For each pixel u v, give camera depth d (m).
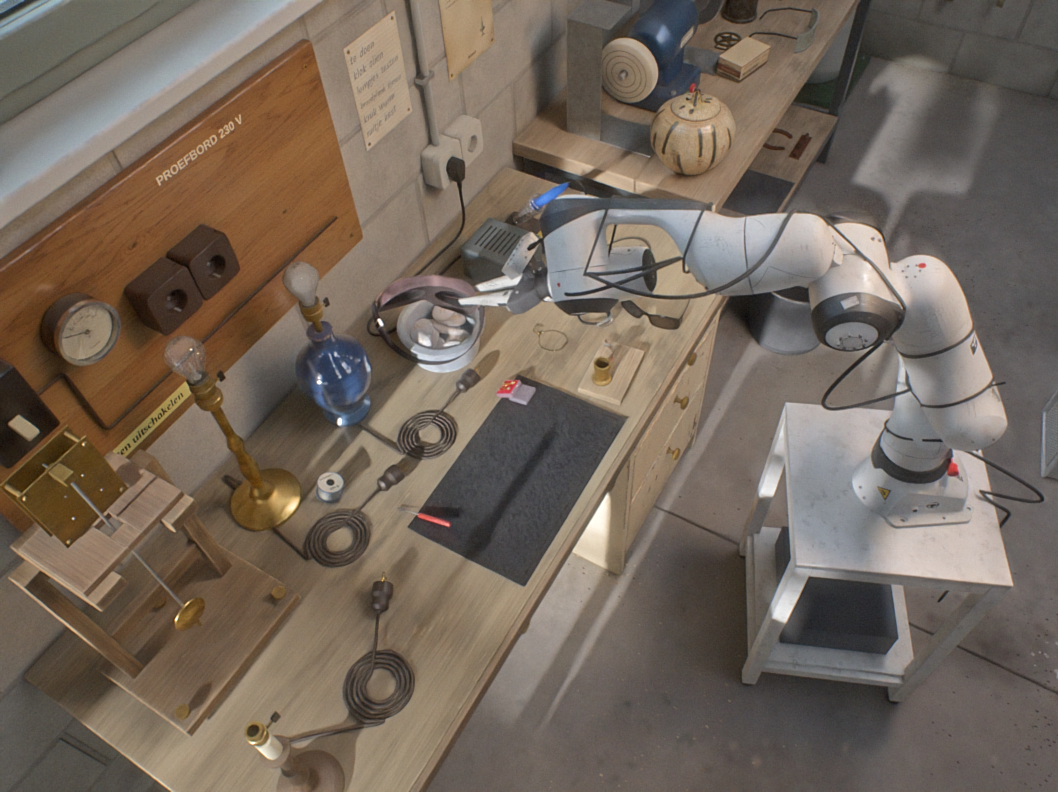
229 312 1.417
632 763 1.972
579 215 1.235
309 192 1.478
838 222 1.188
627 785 1.942
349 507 1.517
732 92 2.187
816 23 2.274
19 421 1.081
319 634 1.370
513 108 2.053
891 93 3.603
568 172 2.104
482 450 1.575
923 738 1.975
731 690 2.066
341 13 1.411
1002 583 1.505
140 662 1.300
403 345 1.757
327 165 1.493
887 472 1.531
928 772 1.929
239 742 1.269
